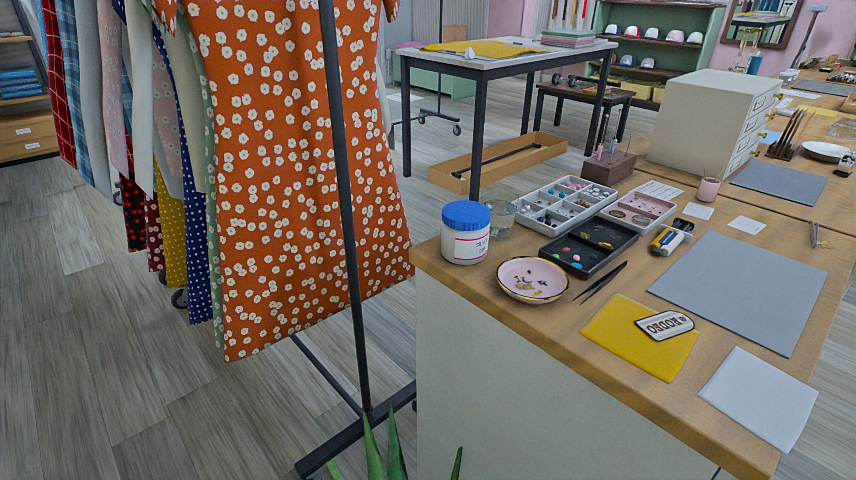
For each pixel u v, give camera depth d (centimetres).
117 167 93.5
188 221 101.6
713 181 82.4
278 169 85.9
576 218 73.5
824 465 128.3
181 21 71.1
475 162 257.6
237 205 83.3
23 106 349.1
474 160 257.6
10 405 144.9
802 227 74.5
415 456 131.9
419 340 79.0
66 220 258.1
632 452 49.7
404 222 116.5
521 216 73.9
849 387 153.6
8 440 133.7
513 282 59.7
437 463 92.3
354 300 100.4
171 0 63.3
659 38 473.4
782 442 39.3
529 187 302.4
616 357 48.6
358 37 85.5
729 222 75.9
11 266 216.2
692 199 83.8
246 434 137.6
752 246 68.5
